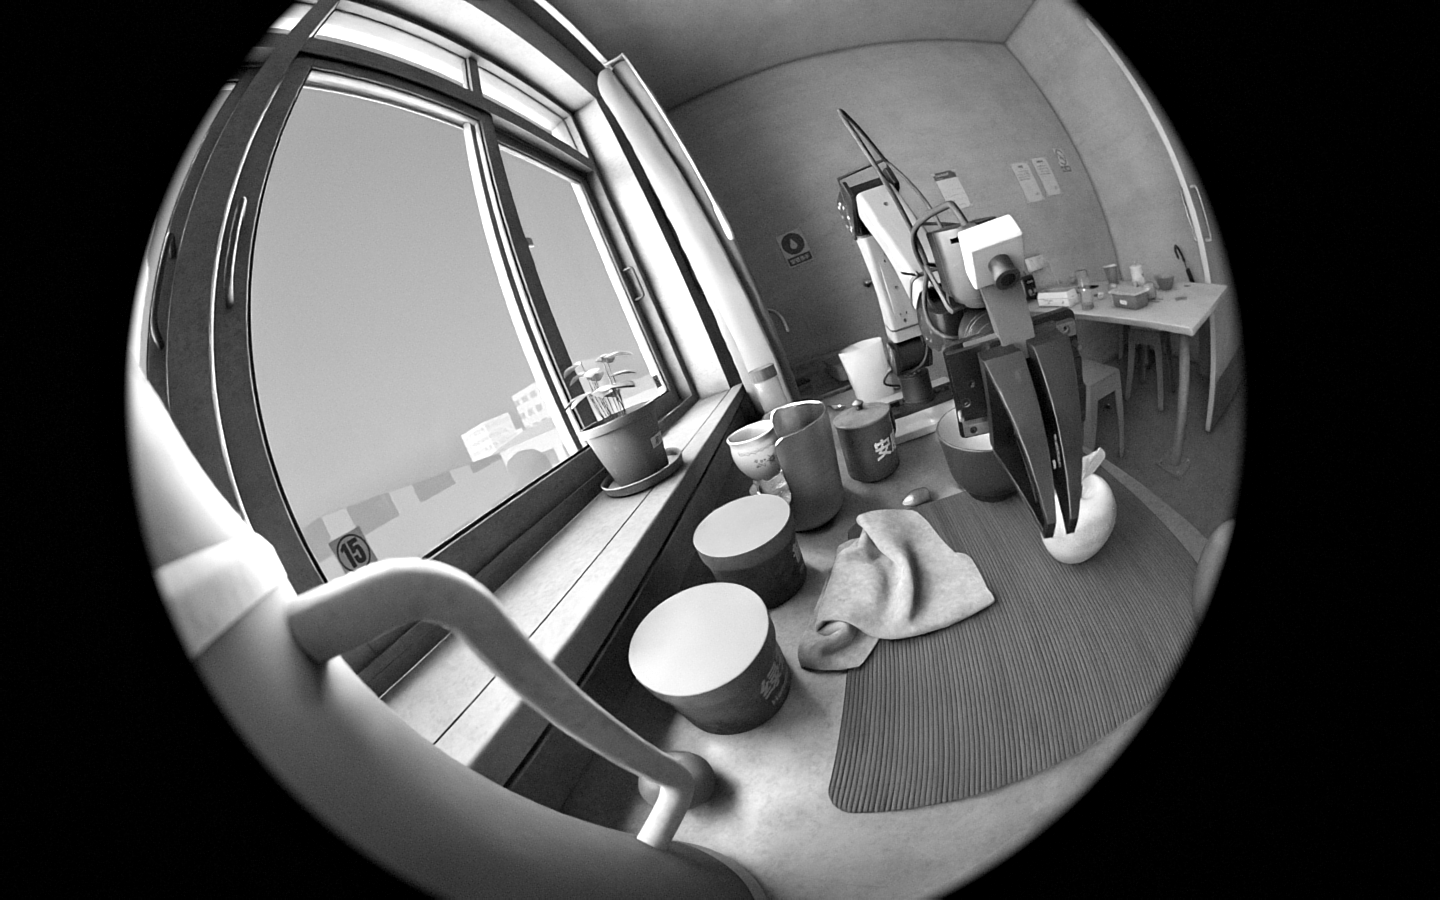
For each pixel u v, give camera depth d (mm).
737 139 1504
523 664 56
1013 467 113
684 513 448
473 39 341
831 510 356
